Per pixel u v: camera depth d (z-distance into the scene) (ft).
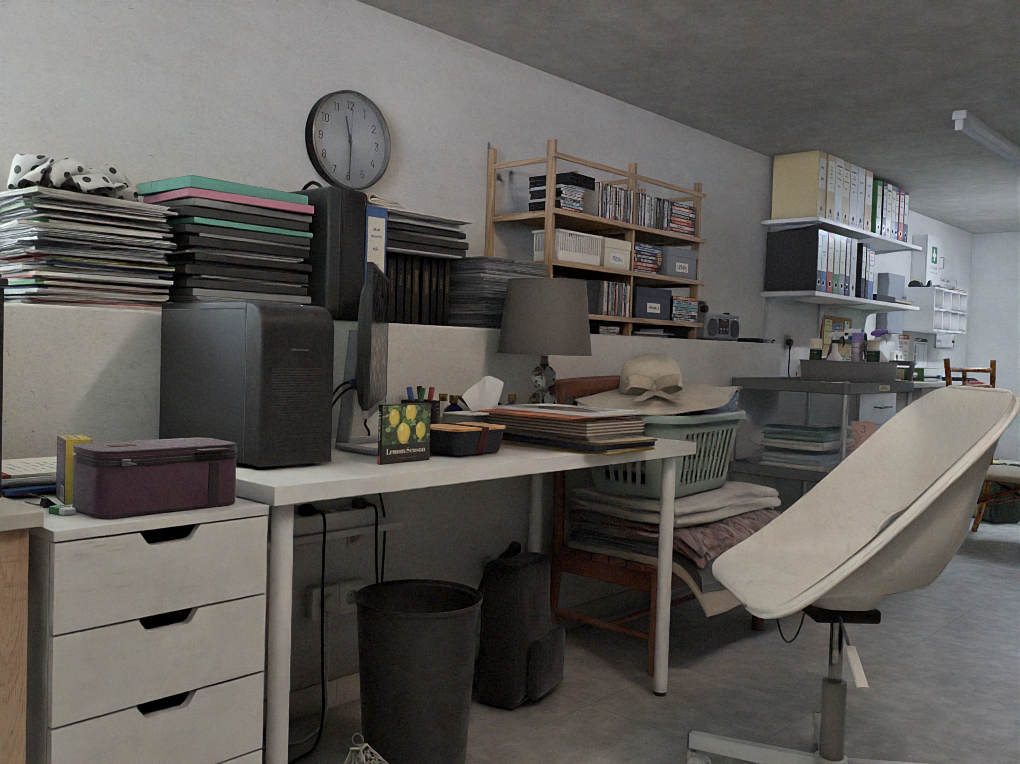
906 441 7.029
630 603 11.516
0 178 7.042
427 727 6.431
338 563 8.133
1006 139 14.316
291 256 7.718
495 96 11.033
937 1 8.976
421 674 6.380
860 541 7.003
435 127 10.339
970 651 10.279
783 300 16.187
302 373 5.993
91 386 6.453
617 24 9.896
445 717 6.487
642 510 9.351
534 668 8.132
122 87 7.703
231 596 5.031
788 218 15.885
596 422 7.425
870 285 17.415
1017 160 15.022
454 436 6.782
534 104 11.562
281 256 7.669
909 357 21.983
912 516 5.708
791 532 7.125
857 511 7.086
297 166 9.014
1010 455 24.637
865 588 5.841
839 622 6.238
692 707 8.395
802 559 6.938
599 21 9.823
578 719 8.039
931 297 20.752
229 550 5.009
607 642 10.181
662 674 8.618
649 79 11.860
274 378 5.838
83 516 4.689
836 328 18.595
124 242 6.681
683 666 9.483
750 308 16.003
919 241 21.616
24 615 4.308
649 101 12.905
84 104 7.480
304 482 5.408
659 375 9.467
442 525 9.062
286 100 8.886
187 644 4.850
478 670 8.302
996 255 24.850
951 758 7.495
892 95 12.225
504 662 8.151
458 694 6.550
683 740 7.675
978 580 13.630
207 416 6.211
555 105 11.865
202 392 6.254
